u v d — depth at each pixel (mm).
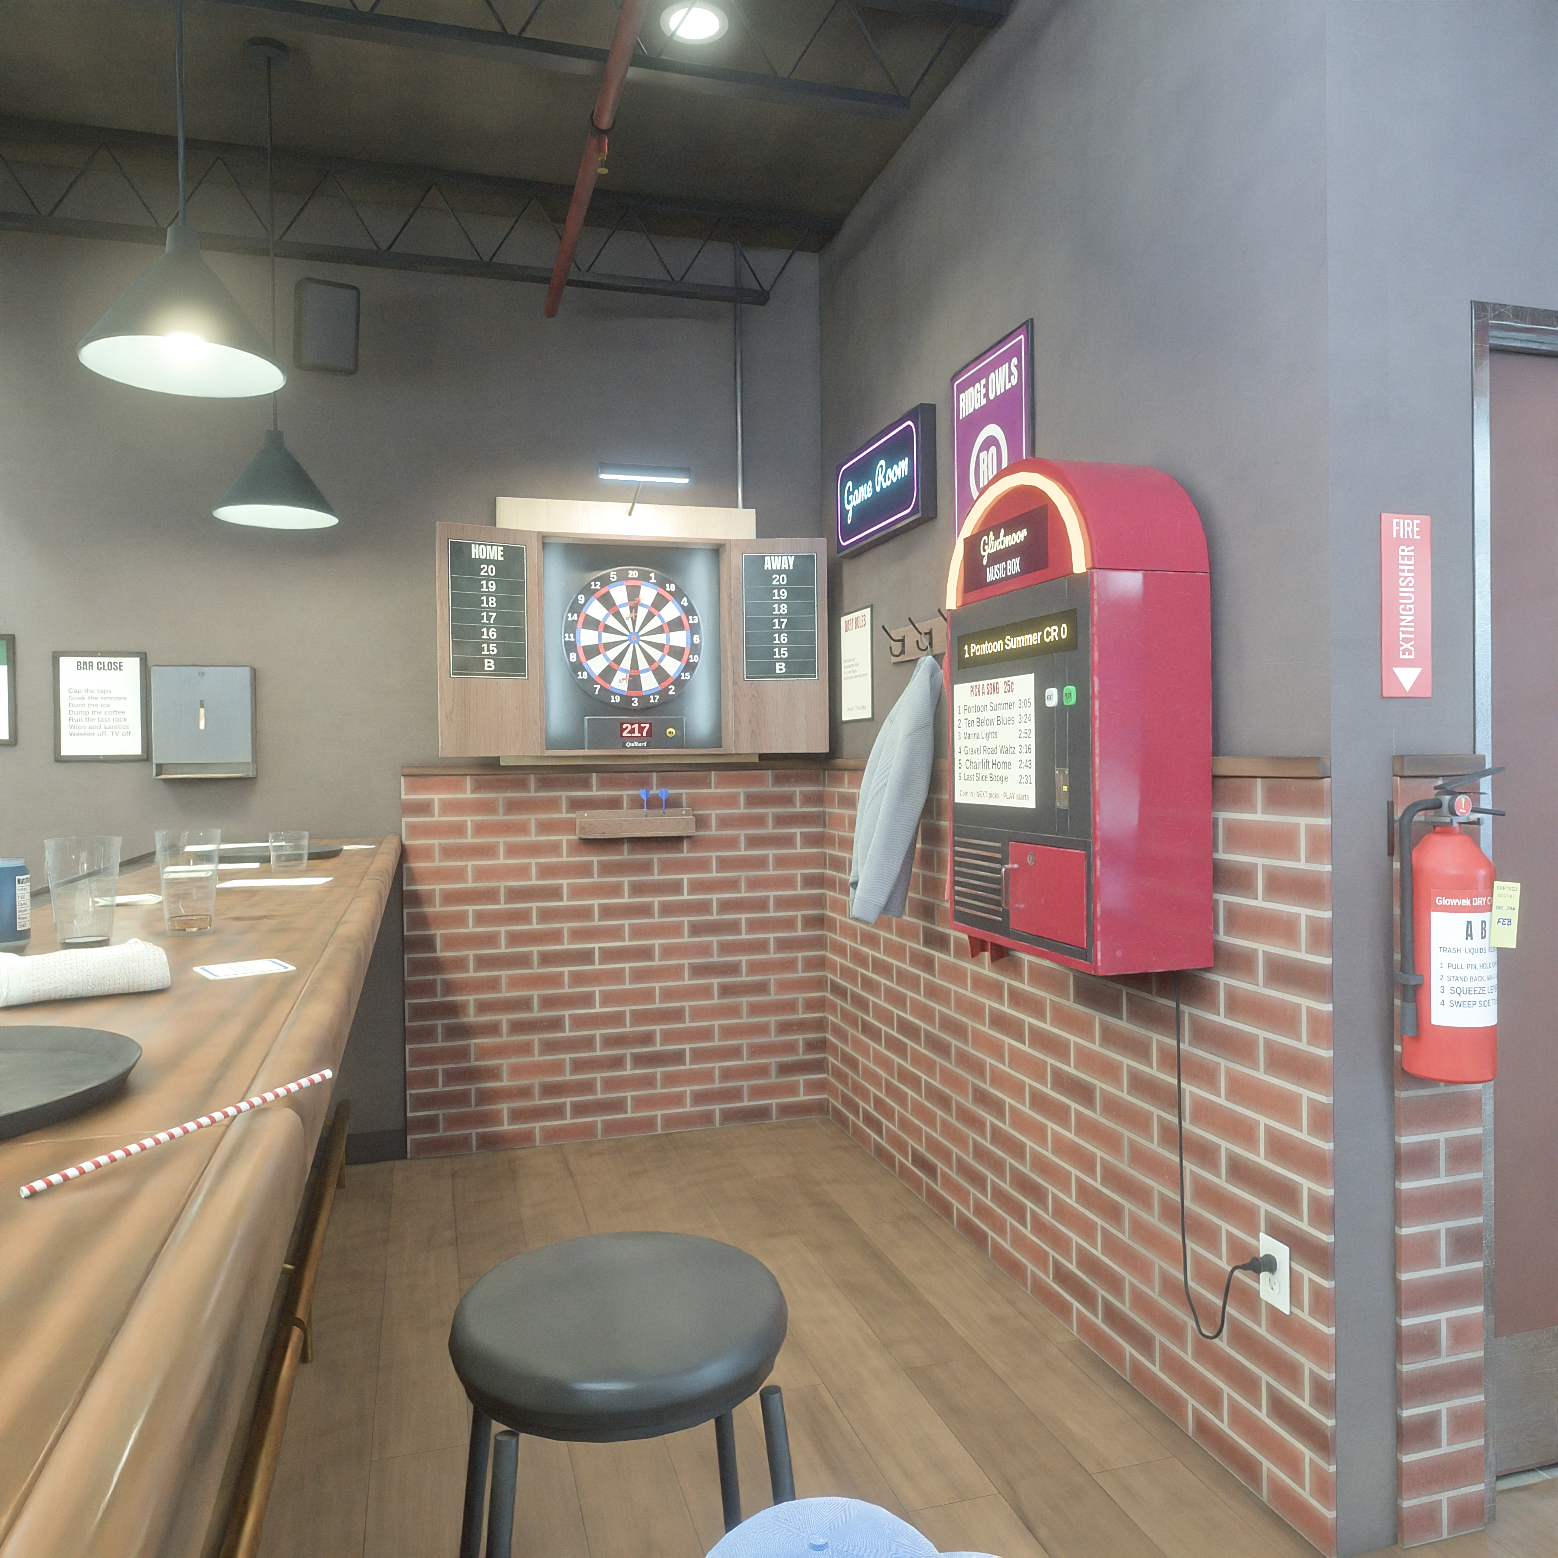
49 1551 345
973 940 2963
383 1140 3888
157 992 1267
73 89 3199
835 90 2751
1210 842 2143
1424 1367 1947
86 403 3630
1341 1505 1918
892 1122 3702
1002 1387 2450
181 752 3622
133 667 3665
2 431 3567
